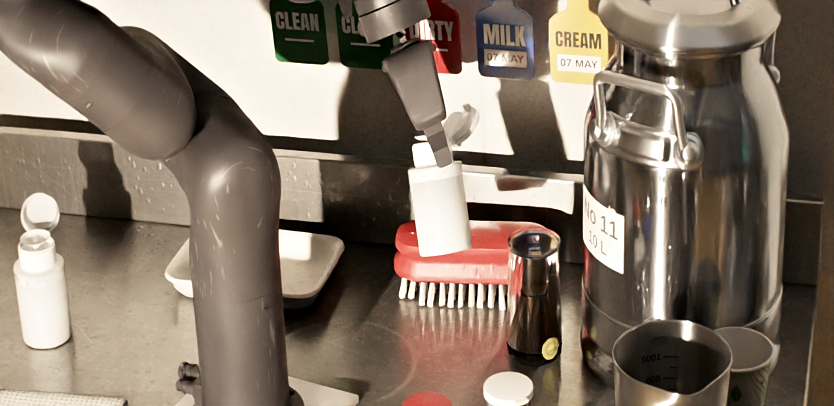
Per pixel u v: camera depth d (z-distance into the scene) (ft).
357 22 7.391
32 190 8.044
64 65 5.713
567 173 7.614
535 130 7.575
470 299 7.242
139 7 7.815
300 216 7.749
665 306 6.427
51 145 7.926
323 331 7.153
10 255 7.763
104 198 7.964
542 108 7.528
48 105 8.125
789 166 7.351
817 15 7.074
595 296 6.641
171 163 6.289
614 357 5.892
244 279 6.214
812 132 7.268
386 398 6.746
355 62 7.491
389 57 6.485
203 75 6.397
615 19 6.257
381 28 6.571
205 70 7.855
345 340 7.092
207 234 6.139
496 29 7.246
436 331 7.119
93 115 5.851
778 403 6.603
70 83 5.744
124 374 6.950
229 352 6.322
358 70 7.672
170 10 7.783
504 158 7.661
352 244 7.721
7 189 8.077
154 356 7.049
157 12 7.803
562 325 7.116
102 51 5.749
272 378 6.415
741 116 6.223
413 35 7.355
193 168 6.085
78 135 7.912
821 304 7.553
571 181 7.370
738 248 6.351
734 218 6.297
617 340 5.974
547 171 7.634
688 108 6.200
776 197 6.402
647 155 6.228
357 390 6.798
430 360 6.948
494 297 7.277
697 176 6.212
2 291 7.510
